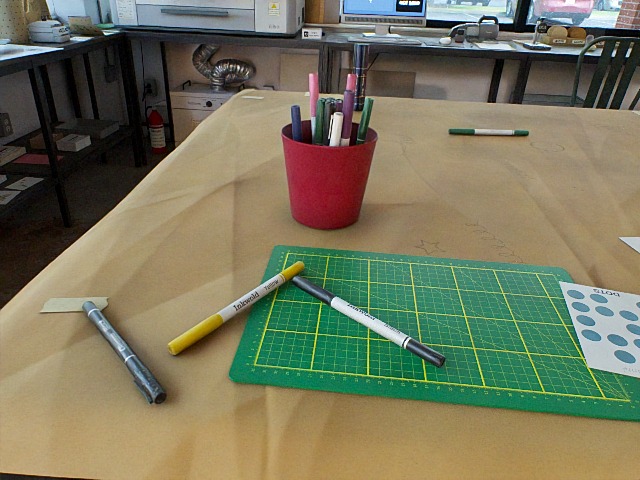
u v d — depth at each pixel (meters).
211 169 0.863
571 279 0.582
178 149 0.987
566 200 0.802
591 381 0.433
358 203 0.675
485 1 27.187
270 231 0.666
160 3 2.933
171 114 3.506
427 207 0.756
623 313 0.526
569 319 0.512
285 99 1.359
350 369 0.435
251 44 2.971
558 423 0.394
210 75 3.465
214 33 3.076
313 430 0.379
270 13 2.912
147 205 0.723
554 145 1.072
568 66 3.466
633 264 0.625
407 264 0.598
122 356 0.427
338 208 0.655
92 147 2.840
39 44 2.384
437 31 3.411
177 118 3.519
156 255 0.599
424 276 0.575
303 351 0.453
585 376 0.439
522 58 2.891
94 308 0.482
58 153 2.729
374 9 3.189
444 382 0.425
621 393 0.422
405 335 0.460
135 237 0.637
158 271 0.568
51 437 0.377
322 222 0.666
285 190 0.793
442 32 3.412
